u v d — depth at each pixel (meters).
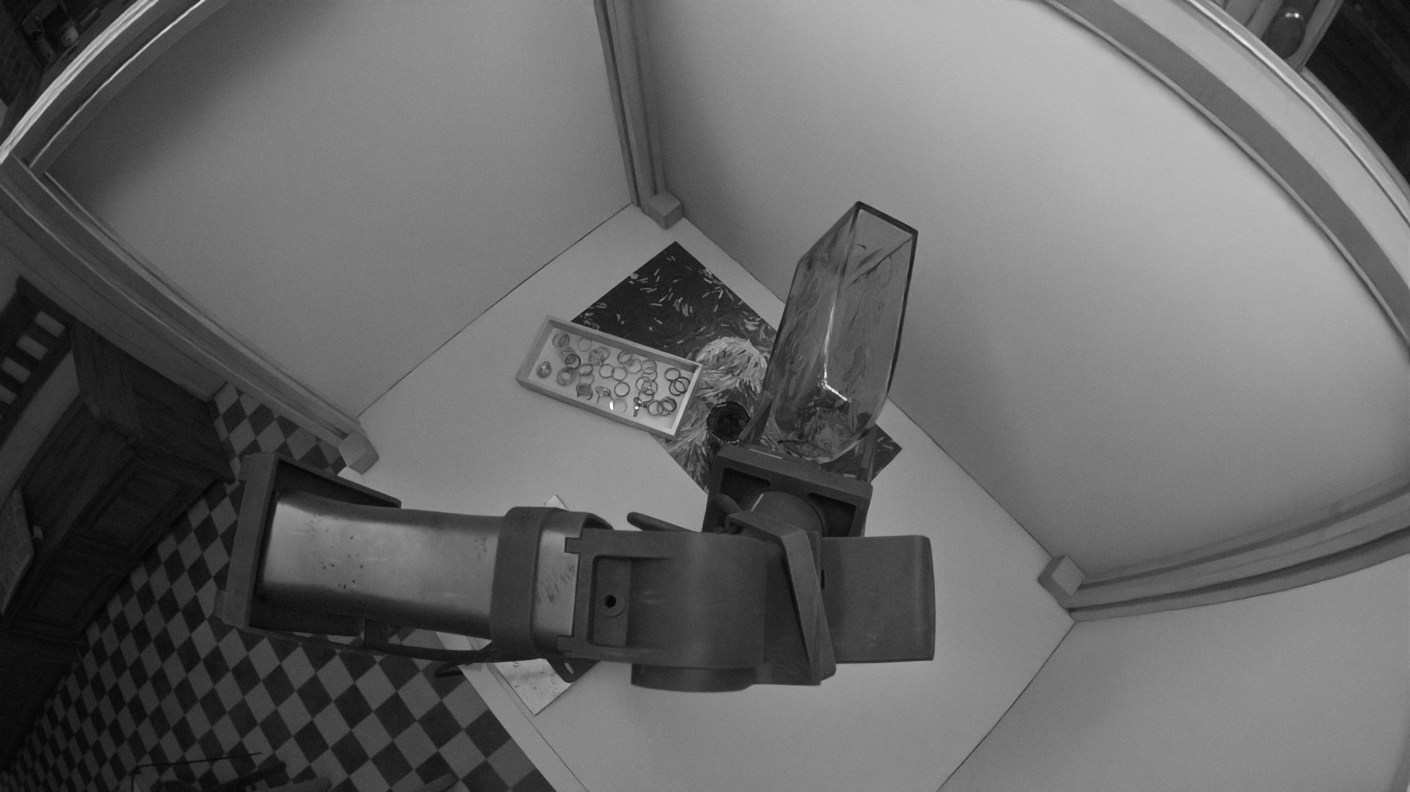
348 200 0.541
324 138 0.473
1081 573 0.622
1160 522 0.464
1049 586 0.640
